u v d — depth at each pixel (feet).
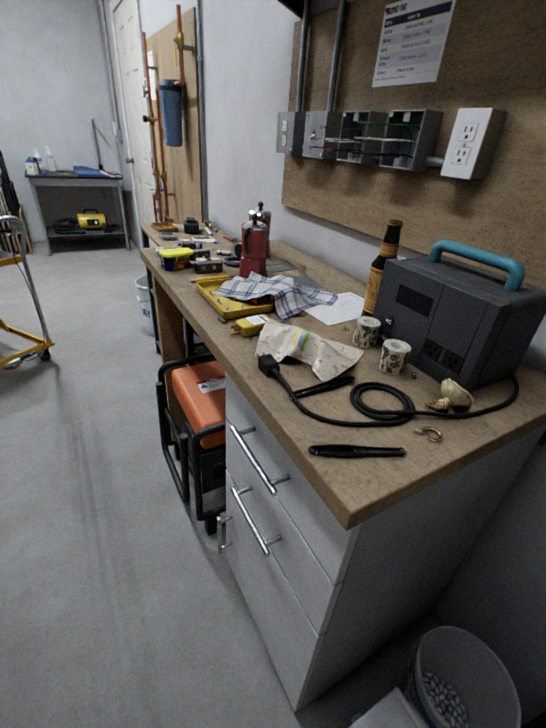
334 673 2.777
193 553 4.094
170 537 4.234
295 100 3.834
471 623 3.306
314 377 2.064
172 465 4.560
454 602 3.437
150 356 7.548
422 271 2.096
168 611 3.583
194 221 6.042
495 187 2.288
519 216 2.203
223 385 4.153
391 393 1.976
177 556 4.051
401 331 2.277
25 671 3.114
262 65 4.338
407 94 2.684
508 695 2.663
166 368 4.377
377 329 2.355
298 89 3.645
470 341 1.880
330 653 2.384
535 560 2.643
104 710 2.944
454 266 2.241
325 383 1.980
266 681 3.178
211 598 3.712
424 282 2.051
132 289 10.568
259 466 1.976
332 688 3.171
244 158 5.213
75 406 6.053
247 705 3.034
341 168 3.448
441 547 2.440
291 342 2.149
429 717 2.615
